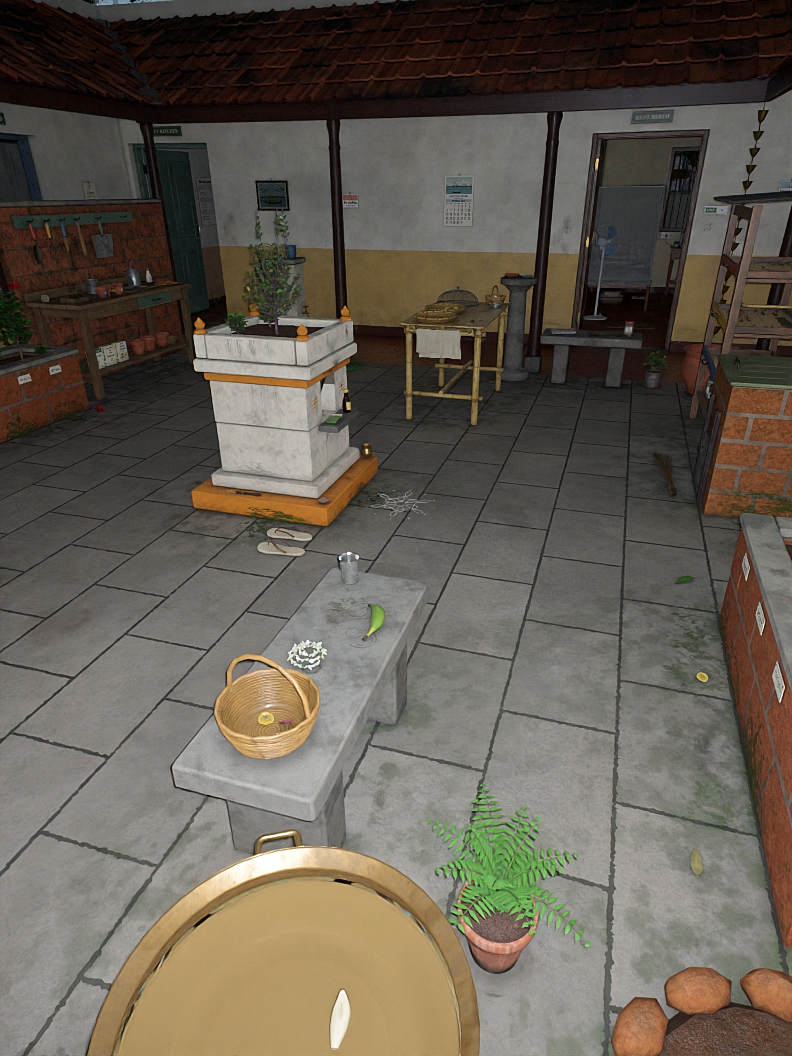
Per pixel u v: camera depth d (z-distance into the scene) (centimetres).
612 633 285.2
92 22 757.5
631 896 180.5
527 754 224.7
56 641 282.2
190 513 392.0
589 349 778.9
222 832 198.4
